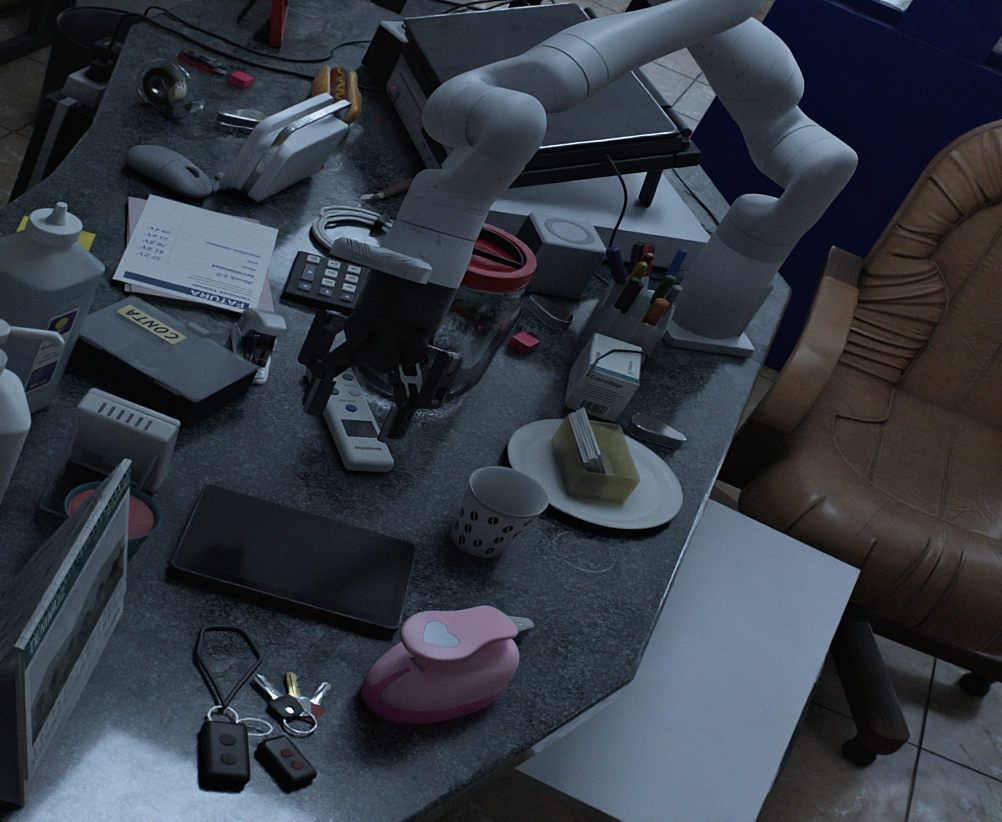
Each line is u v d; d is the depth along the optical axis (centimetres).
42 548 126.0
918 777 252.7
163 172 191.8
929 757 258.0
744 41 171.0
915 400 272.5
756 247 197.8
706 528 225.0
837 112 325.4
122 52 222.0
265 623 136.2
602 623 151.8
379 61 242.6
